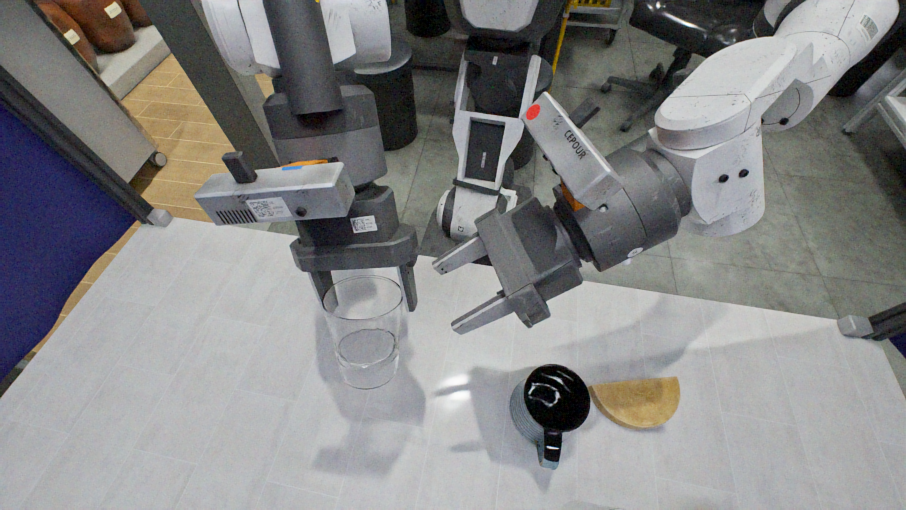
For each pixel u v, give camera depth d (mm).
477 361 619
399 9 2807
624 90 2214
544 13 615
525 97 792
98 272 1565
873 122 2026
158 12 1212
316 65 231
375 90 1656
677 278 1513
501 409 577
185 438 561
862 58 317
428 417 572
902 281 1492
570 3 1763
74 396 596
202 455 548
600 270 312
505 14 614
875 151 1902
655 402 552
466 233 935
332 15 251
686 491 516
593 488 519
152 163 1859
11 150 578
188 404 587
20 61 1290
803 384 592
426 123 2070
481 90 814
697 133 260
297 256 335
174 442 558
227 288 700
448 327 652
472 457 542
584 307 670
